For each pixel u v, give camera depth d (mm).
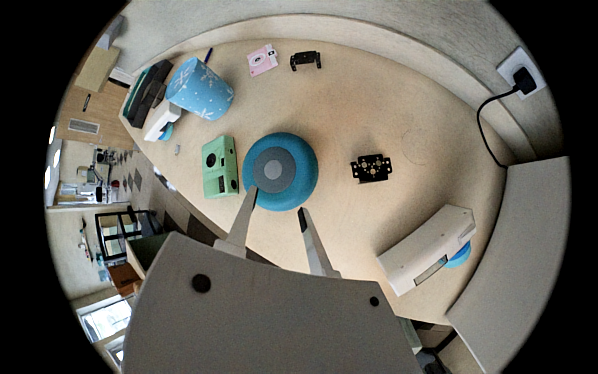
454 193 190
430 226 175
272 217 252
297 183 196
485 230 169
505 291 67
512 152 138
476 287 139
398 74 205
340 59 226
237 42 279
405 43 148
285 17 179
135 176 1869
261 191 207
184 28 198
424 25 96
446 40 94
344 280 70
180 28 192
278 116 250
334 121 231
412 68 195
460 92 162
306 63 216
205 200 284
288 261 248
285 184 200
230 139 251
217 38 263
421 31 111
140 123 365
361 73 219
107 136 923
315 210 238
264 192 206
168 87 173
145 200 1726
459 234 129
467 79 124
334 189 232
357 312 54
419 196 205
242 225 86
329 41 225
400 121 209
